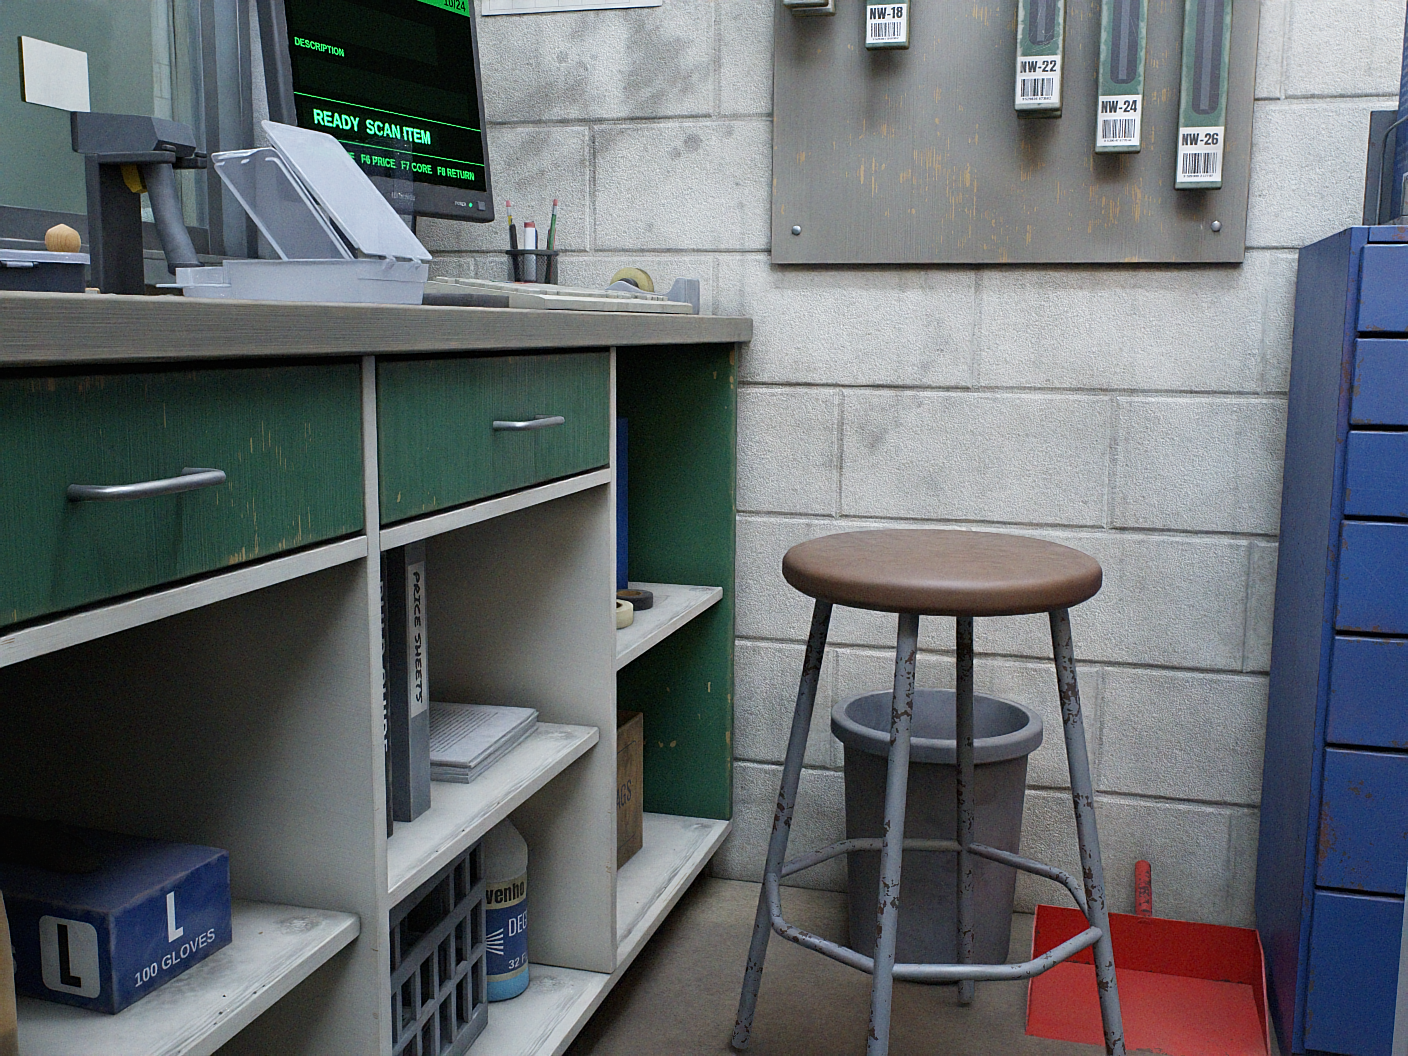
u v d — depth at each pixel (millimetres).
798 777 1686
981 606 1415
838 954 1498
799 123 2099
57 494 764
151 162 1500
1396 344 1510
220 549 908
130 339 785
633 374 2189
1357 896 1601
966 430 2114
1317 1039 1632
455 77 2021
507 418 1337
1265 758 2032
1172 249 1983
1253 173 1959
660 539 2214
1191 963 1974
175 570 865
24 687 1198
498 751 1544
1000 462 2107
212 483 843
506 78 2232
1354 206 1930
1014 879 1990
